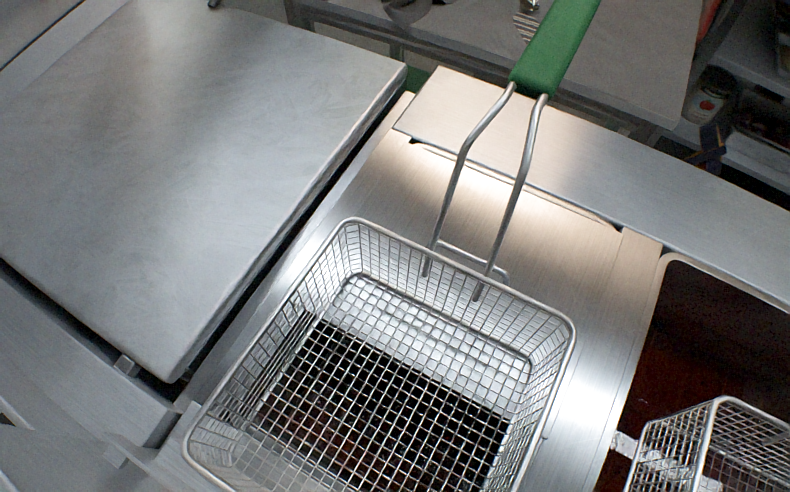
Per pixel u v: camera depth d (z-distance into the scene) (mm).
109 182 625
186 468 412
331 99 685
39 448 269
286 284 562
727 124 1588
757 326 582
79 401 470
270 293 557
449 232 586
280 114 674
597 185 620
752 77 1252
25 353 496
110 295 545
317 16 1017
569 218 592
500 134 665
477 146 656
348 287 554
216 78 715
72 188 623
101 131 672
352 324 532
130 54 756
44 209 608
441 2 942
